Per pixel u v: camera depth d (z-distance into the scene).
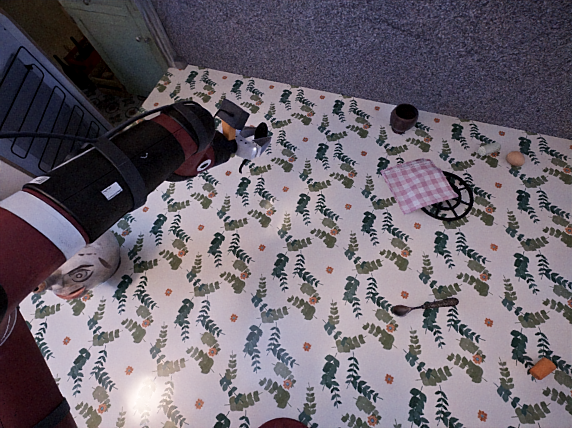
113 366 0.743
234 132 0.669
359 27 0.830
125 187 0.345
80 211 0.302
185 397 0.701
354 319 0.746
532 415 0.635
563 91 0.796
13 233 0.261
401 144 0.964
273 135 1.022
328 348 0.722
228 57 1.104
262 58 1.052
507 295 0.742
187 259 0.850
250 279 0.811
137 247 0.879
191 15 0.990
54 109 1.206
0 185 1.100
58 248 0.292
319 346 0.726
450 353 0.697
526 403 0.645
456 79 0.871
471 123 0.978
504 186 0.871
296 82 1.100
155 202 0.942
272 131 1.030
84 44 2.386
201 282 0.818
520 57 0.757
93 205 0.313
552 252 0.779
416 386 0.674
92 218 0.313
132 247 0.880
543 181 0.868
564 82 0.775
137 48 1.714
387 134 0.985
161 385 0.716
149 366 0.736
